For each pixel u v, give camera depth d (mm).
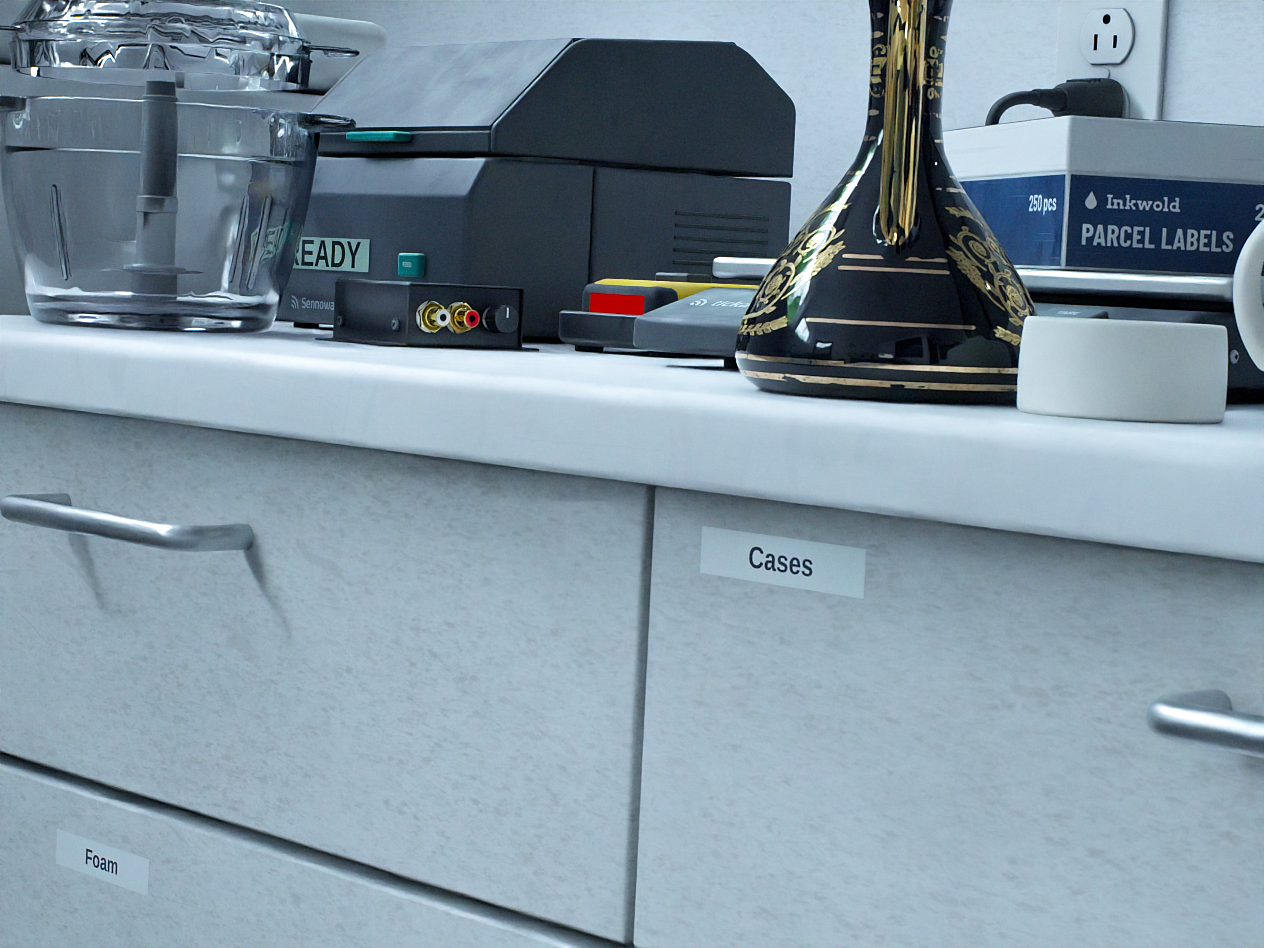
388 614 1068
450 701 1041
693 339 1140
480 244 1388
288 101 1724
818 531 900
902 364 899
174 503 1175
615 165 1493
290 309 1500
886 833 881
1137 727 808
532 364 1105
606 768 977
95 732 1223
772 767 917
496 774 1022
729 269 1194
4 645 1280
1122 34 1455
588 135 1427
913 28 899
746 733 926
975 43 1538
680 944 951
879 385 902
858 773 889
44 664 1254
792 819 911
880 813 883
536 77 1408
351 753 1086
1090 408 852
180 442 1171
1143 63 1448
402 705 1062
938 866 865
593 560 981
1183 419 853
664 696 955
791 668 910
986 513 816
